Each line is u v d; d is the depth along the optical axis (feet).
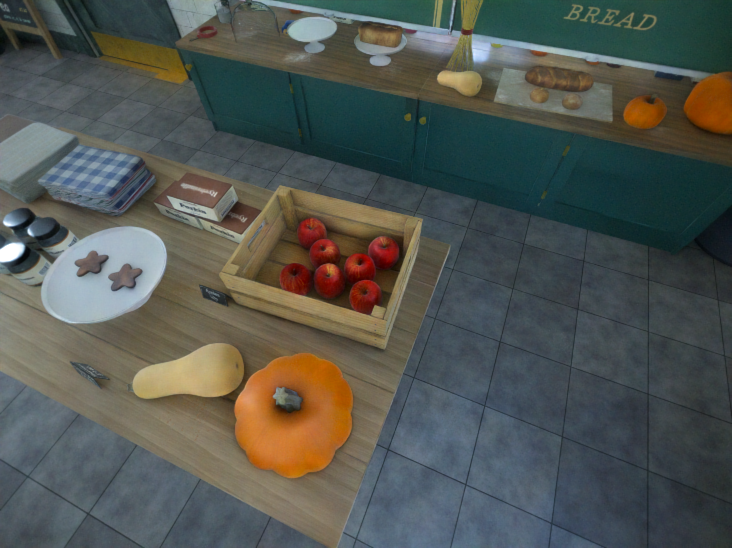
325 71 6.115
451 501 4.317
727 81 4.725
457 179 6.712
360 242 3.177
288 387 2.105
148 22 8.966
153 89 9.424
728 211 5.905
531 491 4.360
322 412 2.006
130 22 9.181
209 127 8.479
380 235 3.040
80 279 2.695
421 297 2.906
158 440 2.349
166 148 8.075
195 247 3.225
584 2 5.382
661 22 5.224
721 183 5.056
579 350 5.329
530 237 6.515
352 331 2.529
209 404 2.469
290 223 3.184
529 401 4.939
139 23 9.096
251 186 3.646
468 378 5.126
